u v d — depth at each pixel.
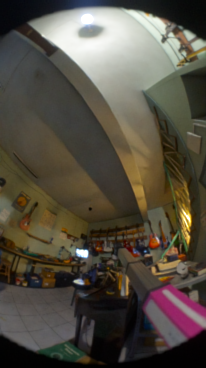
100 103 0.630
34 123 1.046
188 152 0.567
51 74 0.434
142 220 2.690
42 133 1.215
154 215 2.525
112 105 0.882
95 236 3.273
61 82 0.584
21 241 1.255
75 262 1.939
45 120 1.039
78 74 0.369
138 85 0.577
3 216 1.098
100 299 0.255
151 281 0.140
